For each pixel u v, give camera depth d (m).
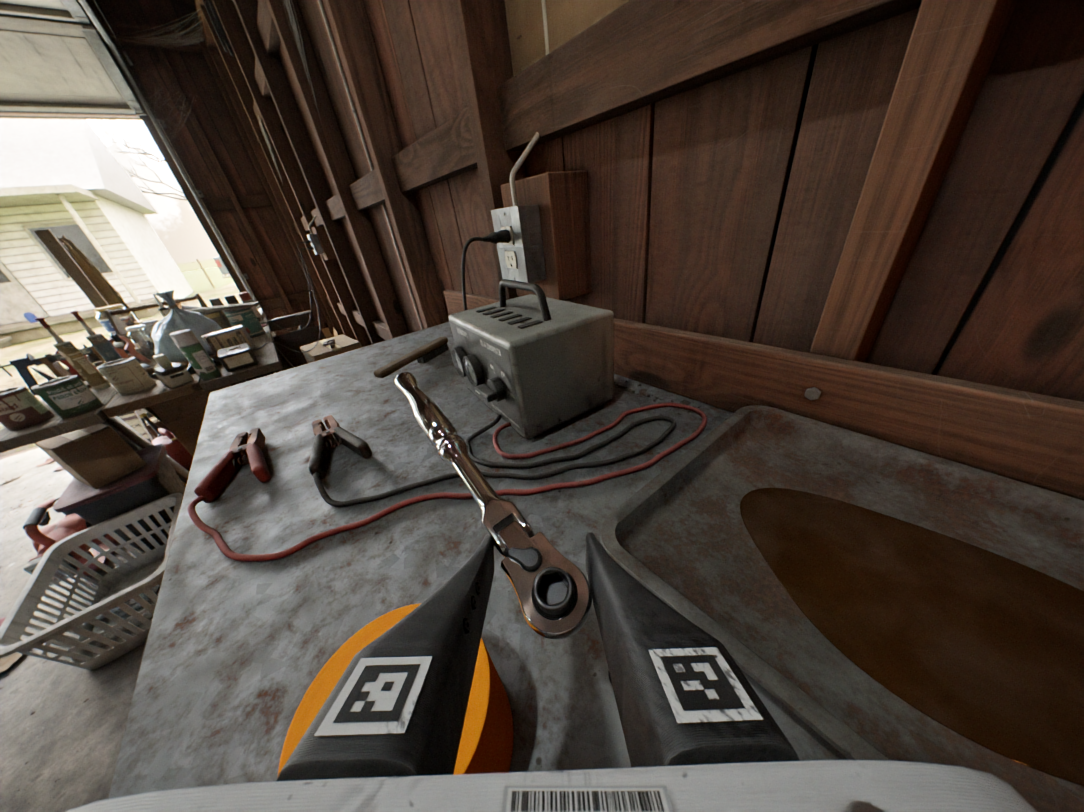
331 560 0.299
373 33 0.878
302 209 2.234
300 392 0.653
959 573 0.223
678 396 0.474
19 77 1.989
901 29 0.277
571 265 0.607
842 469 0.316
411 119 0.913
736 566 0.247
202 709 0.210
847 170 0.335
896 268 0.293
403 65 0.835
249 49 1.858
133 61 2.357
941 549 0.238
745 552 0.256
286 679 0.220
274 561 0.305
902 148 0.248
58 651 1.021
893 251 0.273
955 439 0.276
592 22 0.451
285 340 2.756
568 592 0.110
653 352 0.477
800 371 0.344
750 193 0.404
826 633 0.203
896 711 0.171
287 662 0.229
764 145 0.376
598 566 0.111
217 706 0.211
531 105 0.538
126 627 1.117
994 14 0.203
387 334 1.998
